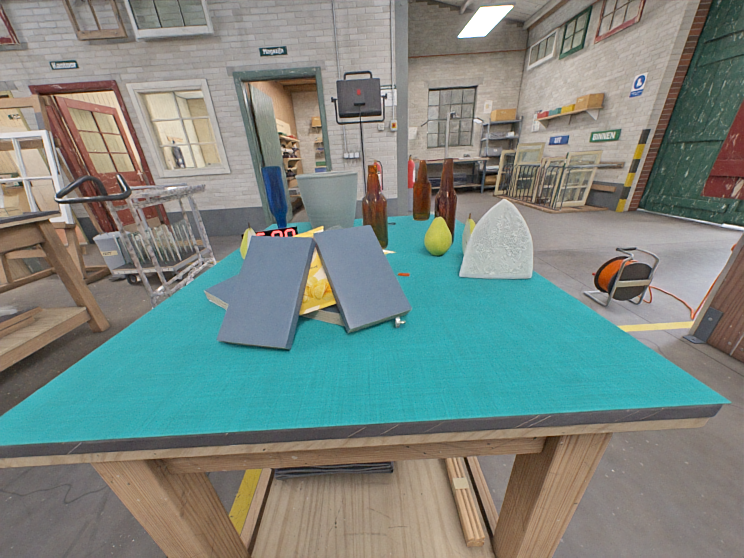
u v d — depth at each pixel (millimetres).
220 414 286
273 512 686
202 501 461
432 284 542
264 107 4222
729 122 3236
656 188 4098
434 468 760
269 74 3512
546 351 345
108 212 4386
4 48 3357
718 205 3367
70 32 3305
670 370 305
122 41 3352
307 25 3325
